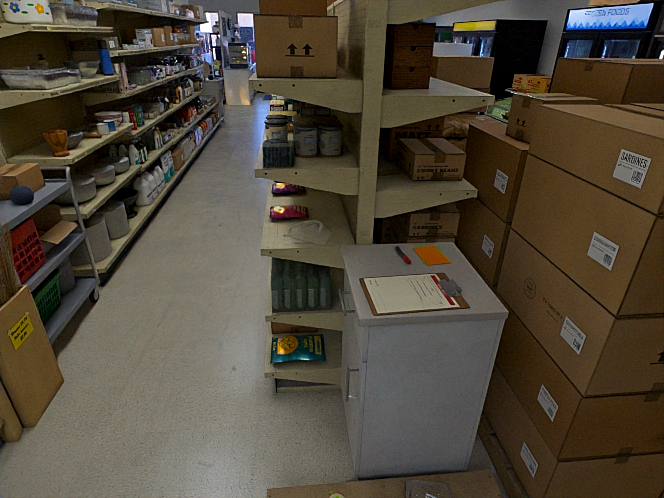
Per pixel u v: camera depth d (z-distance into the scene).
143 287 3.092
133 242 3.742
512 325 1.667
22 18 2.452
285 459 1.858
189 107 6.169
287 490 1.605
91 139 3.146
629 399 1.294
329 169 1.670
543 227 1.440
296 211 2.081
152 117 4.450
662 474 1.506
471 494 1.602
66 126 3.378
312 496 1.585
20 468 1.799
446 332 1.383
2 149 2.604
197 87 6.664
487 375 1.495
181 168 5.312
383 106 1.579
